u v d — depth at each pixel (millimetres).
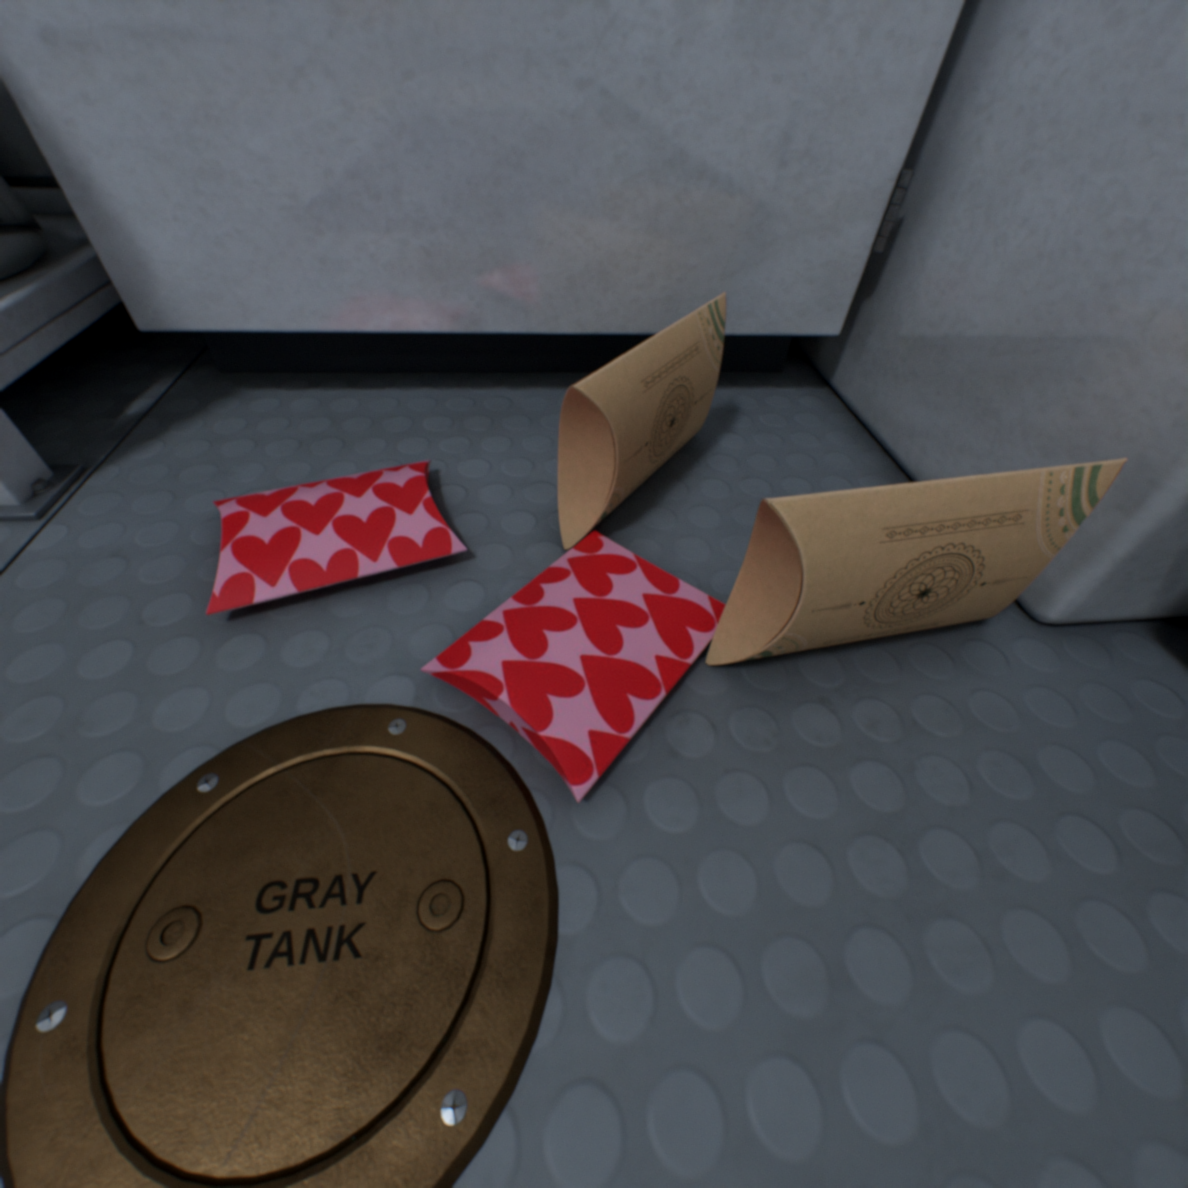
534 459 416
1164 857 231
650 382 310
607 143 345
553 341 497
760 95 336
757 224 388
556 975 192
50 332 390
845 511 216
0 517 337
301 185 345
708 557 348
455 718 260
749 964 197
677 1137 166
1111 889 221
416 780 236
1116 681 295
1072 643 312
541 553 343
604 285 407
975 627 317
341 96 317
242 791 230
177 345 520
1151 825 240
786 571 234
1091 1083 179
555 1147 163
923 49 329
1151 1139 170
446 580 323
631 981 192
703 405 387
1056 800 246
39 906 199
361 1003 182
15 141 567
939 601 261
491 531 355
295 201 350
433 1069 171
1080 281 281
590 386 273
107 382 465
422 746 246
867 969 198
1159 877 225
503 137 338
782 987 193
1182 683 296
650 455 346
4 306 357
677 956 198
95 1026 175
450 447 421
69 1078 166
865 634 277
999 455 334
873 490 217
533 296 407
